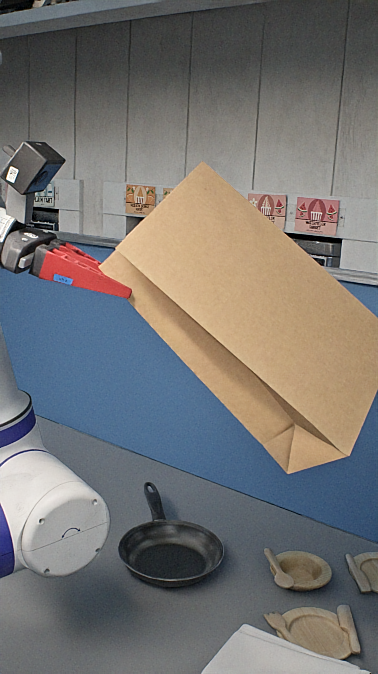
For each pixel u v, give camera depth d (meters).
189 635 1.027
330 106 1.347
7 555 0.812
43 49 1.826
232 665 0.926
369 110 1.299
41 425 1.846
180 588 1.147
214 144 1.537
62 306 1.769
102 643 0.999
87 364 1.750
